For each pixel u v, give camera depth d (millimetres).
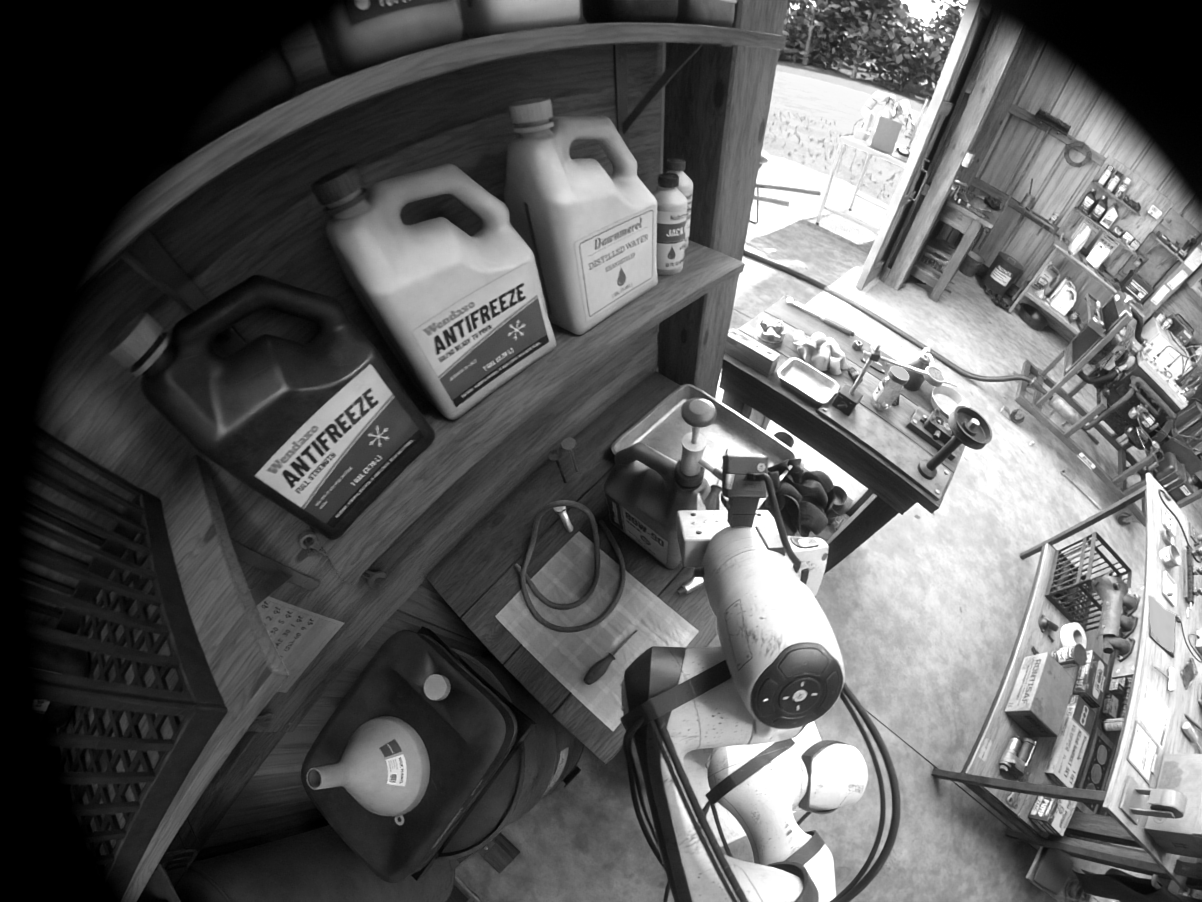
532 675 736
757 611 270
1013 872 1201
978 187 2360
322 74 152
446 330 350
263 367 231
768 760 503
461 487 742
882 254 2560
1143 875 1063
